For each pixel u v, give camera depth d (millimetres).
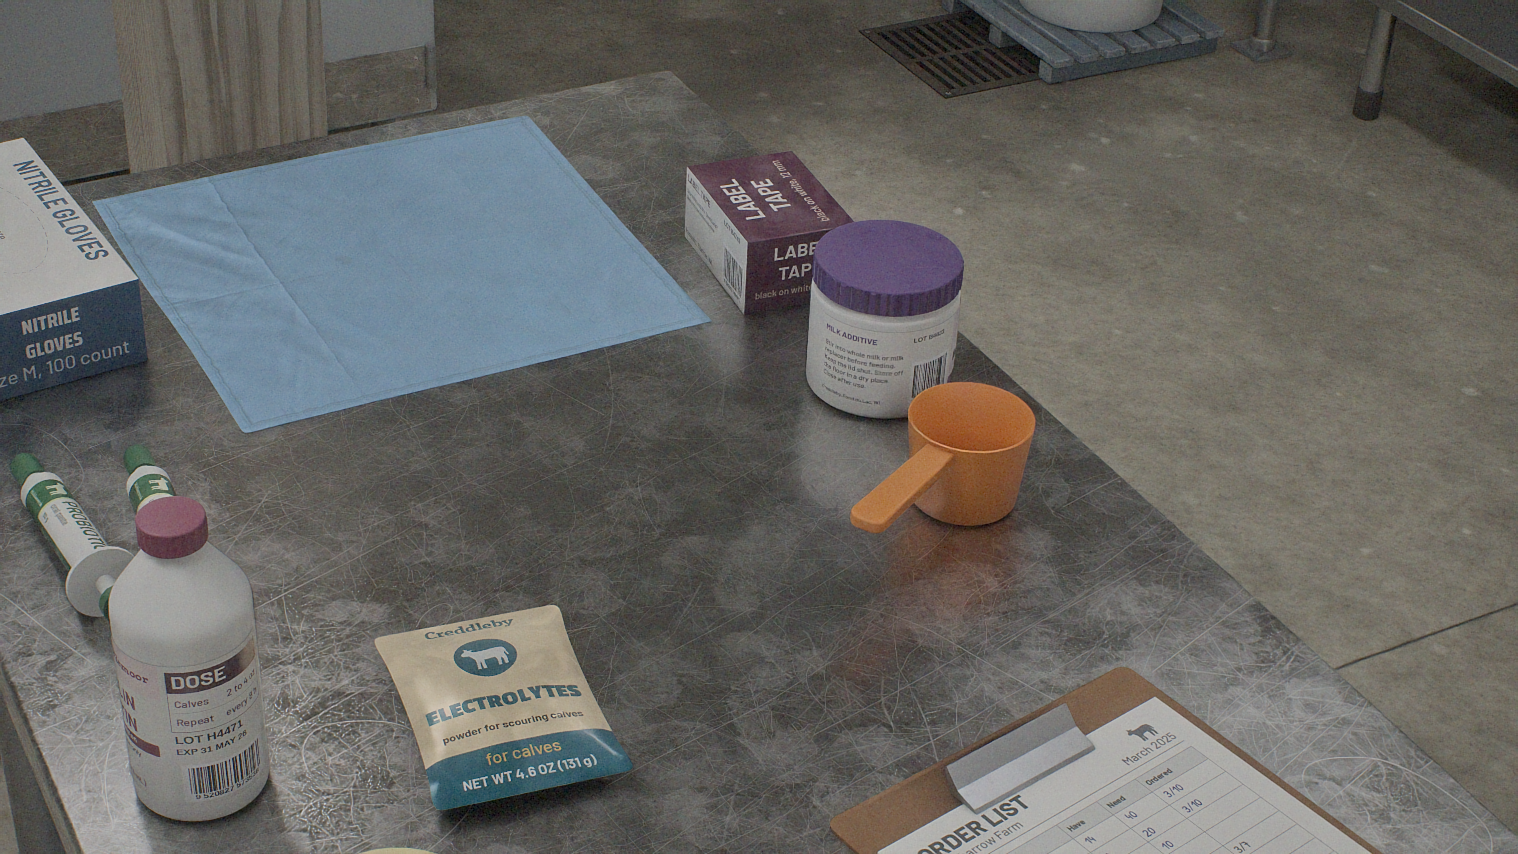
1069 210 3724
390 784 1261
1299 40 4313
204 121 1913
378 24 3485
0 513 1445
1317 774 1302
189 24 1862
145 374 1581
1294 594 2921
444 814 1244
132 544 1425
